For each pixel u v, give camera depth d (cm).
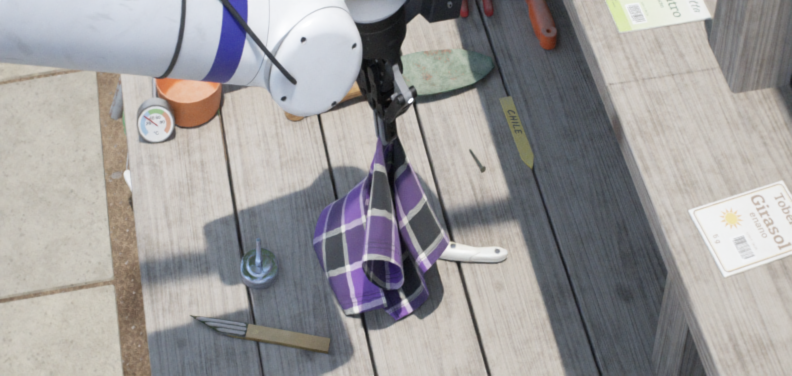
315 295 188.6
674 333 175.2
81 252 309.0
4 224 312.8
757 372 128.8
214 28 135.1
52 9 126.5
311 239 194.5
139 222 195.1
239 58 137.7
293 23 138.7
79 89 339.6
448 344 184.7
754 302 133.8
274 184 200.3
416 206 178.5
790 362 129.6
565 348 185.0
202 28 134.5
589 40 155.3
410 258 187.1
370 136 206.7
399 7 162.2
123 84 211.3
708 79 152.3
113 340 295.0
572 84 215.0
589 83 215.3
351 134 206.8
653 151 145.4
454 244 192.7
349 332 185.2
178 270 190.3
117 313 299.7
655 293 191.1
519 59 217.9
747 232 138.8
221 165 202.2
